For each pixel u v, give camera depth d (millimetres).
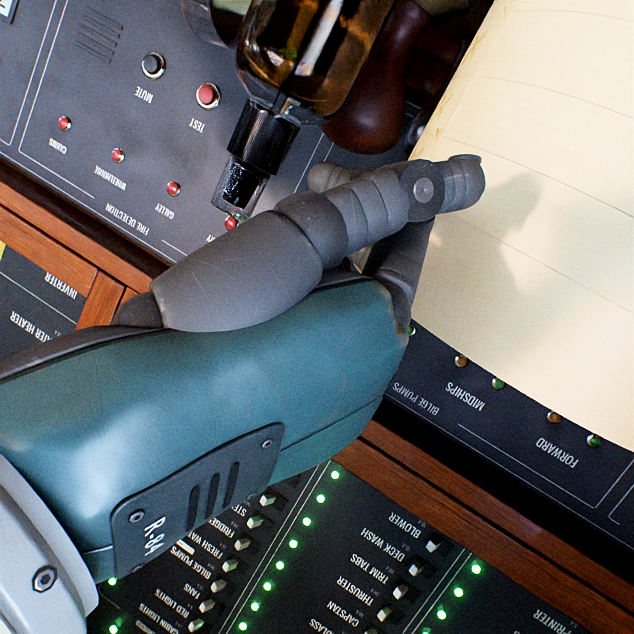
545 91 194
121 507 94
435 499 473
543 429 483
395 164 146
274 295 114
